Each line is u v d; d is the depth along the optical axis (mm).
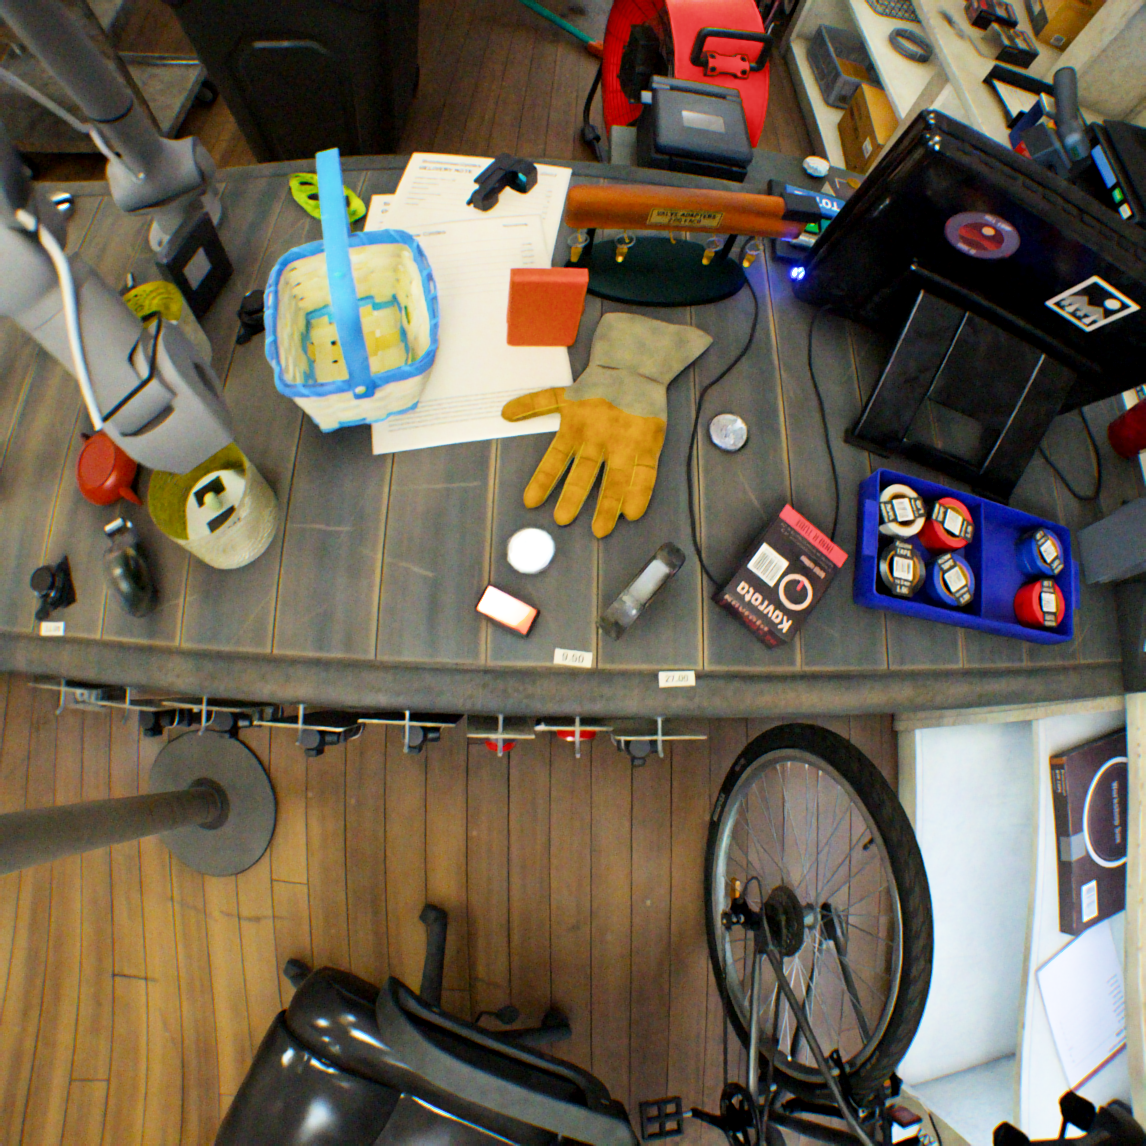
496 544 648
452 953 1317
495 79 1930
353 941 1285
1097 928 1000
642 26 1314
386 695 598
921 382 681
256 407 639
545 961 1346
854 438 736
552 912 1376
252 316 635
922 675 691
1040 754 1071
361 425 653
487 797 1415
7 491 565
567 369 703
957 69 1153
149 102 1542
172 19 1823
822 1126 882
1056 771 1049
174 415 438
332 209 453
